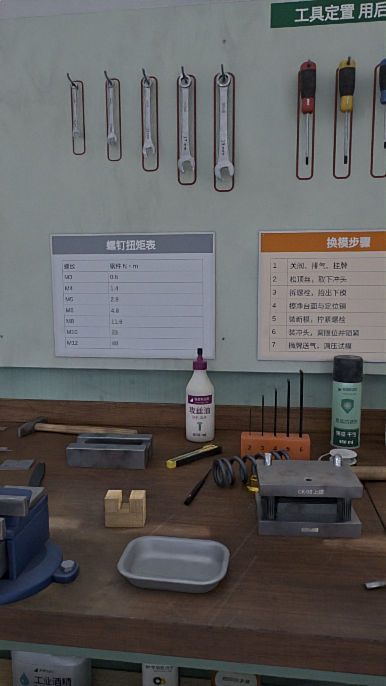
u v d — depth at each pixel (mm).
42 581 640
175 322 1228
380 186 1128
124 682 1317
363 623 578
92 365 1275
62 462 1063
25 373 1340
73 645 603
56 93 1193
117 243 1220
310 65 1073
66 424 1322
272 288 1187
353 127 1119
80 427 1229
